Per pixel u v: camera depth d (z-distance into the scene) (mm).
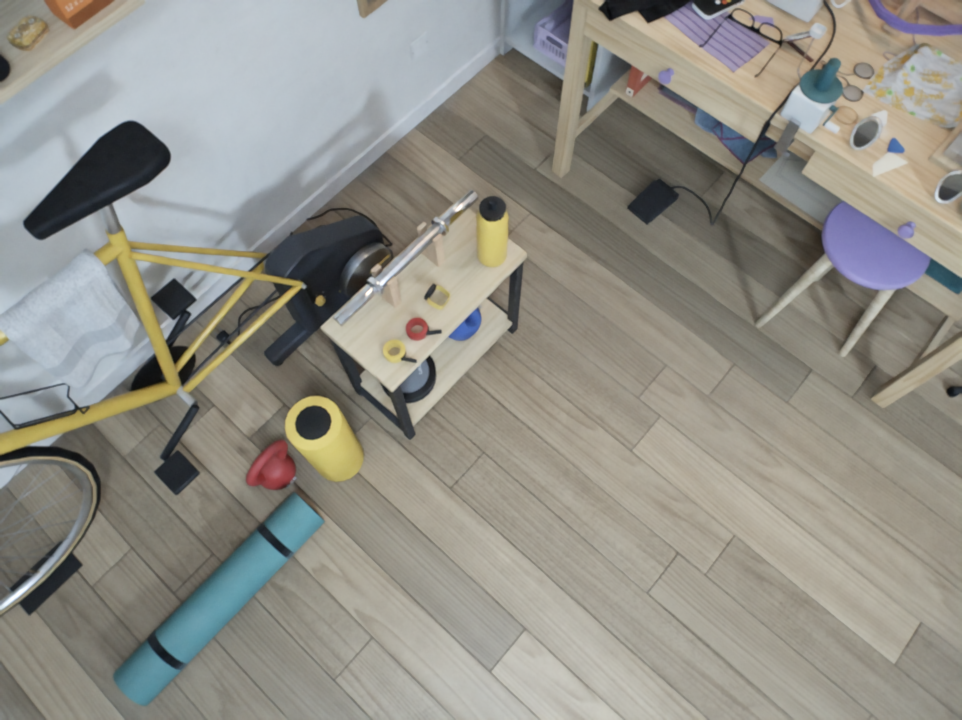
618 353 2143
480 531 1948
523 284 2233
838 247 1758
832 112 1472
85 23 1148
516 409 2079
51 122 1435
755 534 1939
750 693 1790
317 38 1860
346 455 1845
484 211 1566
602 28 1755
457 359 2055
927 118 1543
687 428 2054
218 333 2177
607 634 1846
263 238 2221
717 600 1875
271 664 1824
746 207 2335
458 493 1988
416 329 1687
